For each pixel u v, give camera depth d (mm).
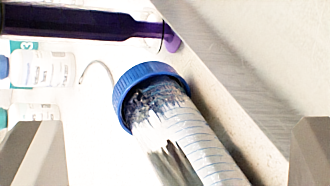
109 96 389
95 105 414
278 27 220
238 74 223
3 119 477
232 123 254
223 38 249
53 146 96
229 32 249
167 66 280
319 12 200
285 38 216
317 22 200
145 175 334
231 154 254
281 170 223
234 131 253
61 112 489
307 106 204
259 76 224
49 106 493
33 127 100
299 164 97
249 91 212
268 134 188
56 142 99
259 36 231
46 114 487
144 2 342
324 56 197
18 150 93
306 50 205
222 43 246
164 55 316
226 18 253
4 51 552
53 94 512
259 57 230
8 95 665
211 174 224
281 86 216
